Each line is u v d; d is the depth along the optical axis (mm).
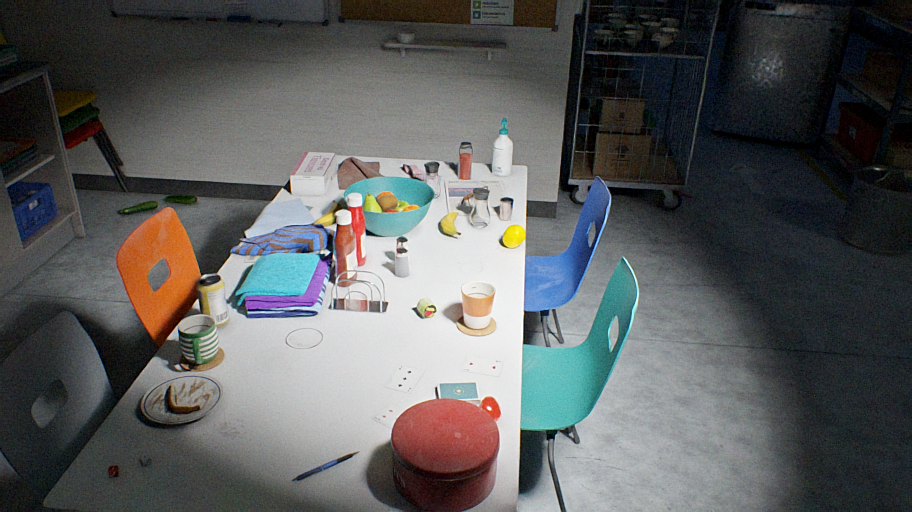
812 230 4085
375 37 3774
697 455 2514
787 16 4957
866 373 2941
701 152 5146
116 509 1316
